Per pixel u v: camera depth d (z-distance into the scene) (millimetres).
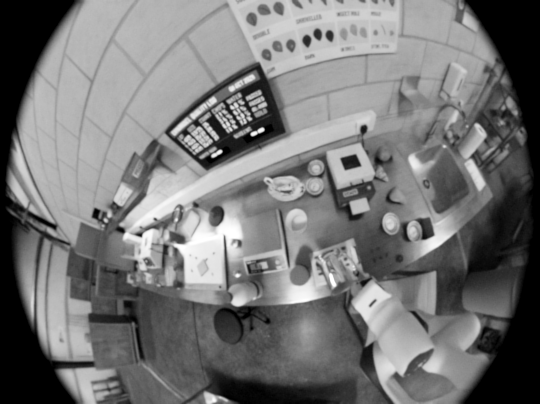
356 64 342
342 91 453
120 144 416
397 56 259
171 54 243
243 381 1002
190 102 413
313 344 1018
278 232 631
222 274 706
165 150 559
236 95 371
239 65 346
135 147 473
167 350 1481
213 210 907
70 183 359
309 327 1115
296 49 312
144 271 1082
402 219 472
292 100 491
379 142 647
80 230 739
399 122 569
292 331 1154
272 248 613
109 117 287
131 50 159
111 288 1705
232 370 1108
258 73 322
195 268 791
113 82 199
